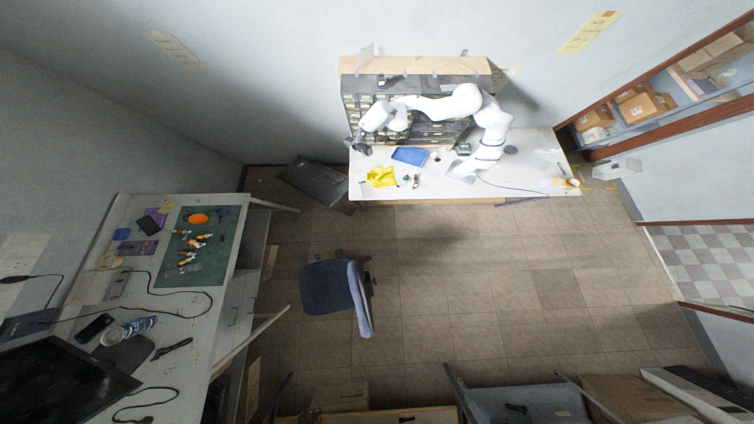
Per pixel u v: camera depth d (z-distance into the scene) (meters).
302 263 1.589
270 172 1.884
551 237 1.737
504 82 0.885
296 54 0.718
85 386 0.583
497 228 1.751
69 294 0.769
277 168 1.902
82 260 0.822
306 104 1.000
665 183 1.619
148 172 1.071
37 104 0.726
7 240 0.644
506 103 1.037
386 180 1.077
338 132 1.292
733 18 0.634
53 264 0.748
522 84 0.902
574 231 1.764
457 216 1.781
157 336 0.767
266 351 1.367
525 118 1.187
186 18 0.589
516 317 1.496
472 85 0.549
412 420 1.074
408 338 1.423
